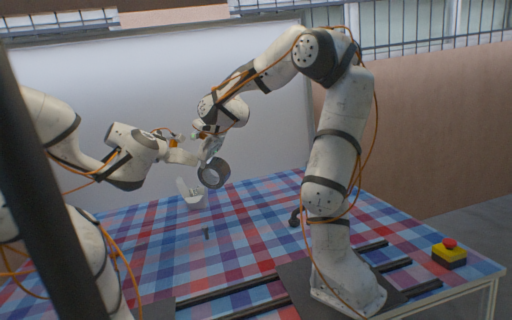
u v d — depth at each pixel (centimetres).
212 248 116.8
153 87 163.6
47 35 176.0
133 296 95.3
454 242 86.2
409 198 250.2
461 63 226.5
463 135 247.1
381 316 74.9
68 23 158.2
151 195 180.0
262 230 124.9
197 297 87.7
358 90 60.4
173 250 119.7
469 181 263.9
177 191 183.6
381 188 239.0
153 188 179.1
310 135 193.2
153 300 92.1
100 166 74.6
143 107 165.0
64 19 155.4
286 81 77.3
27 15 150.1
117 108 161.6
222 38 166.1
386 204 131.3
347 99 61.3
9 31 148.4
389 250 99.1
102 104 159.1
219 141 106.0
